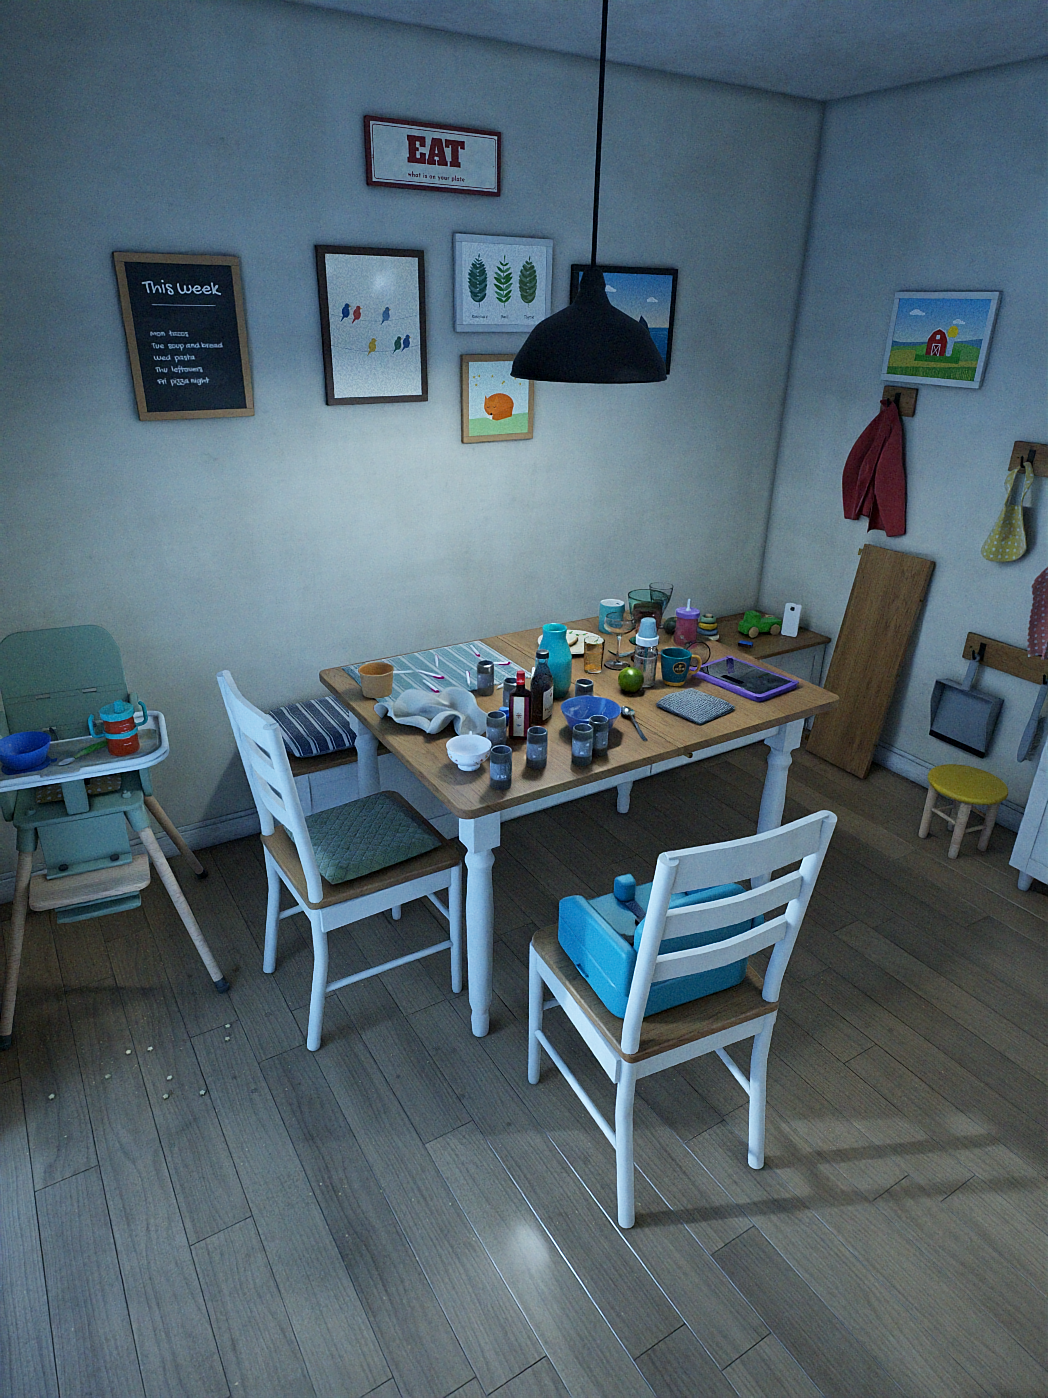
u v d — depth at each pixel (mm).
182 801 2950
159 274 2343
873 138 3152
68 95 2122
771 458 3809
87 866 2254
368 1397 1532
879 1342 1628
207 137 2302
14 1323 1631
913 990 2471
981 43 2522
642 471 3464
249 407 2584
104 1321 1637
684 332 3326
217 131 2308
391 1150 1976
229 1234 1793
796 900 1656
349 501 2872
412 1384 1551
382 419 2830
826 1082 2172
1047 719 3054
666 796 3420
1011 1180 1937
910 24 2366
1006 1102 2127
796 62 2756
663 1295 1698
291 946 2591
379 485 2907
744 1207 1867
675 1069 2202
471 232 2760
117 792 2318
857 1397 1545
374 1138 2004
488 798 1907
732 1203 1875
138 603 2641
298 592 2895
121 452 2467
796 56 2690
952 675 3329
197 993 2409
